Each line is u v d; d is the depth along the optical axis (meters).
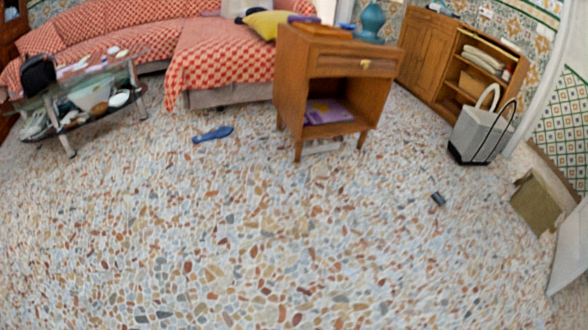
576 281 0.405
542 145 1.452
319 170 1.002
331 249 0.724
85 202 0.695
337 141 1.109
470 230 0.798
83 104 0.814
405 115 1.511
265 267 0.655
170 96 0.961
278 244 0.721
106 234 0.624
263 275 0.634
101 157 0.900
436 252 0.721
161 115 1.211
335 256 0.705
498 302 0.517
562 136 1.163
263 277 0.629
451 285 0.611
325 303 0.582
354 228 0.793
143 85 1.093
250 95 1.207
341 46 0.665
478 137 0.989
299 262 0.680
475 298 0.554
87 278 0.479
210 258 0.651
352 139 1.204
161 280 0.562
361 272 0.664
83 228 0.609
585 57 0.602
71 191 0.713
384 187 0.961
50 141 0.923
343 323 0.534
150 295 0.516
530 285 0.529
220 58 0.976
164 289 0.543
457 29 1.150
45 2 0.943
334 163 1.046
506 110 1.148
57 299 0.366
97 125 1.090
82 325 0.351
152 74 1.682
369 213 0.849
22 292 0.283
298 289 0.611
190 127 1.145
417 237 0.773
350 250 0.724
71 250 0.526
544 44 0.719
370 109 1.028
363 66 0.719
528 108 1.024
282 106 0.988
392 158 1.121
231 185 0.888
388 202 0.898
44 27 0.967
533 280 0.544
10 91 0.798
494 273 0.622
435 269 0.666
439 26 1.324
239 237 0.724
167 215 0.742
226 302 0.554
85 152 0.907
